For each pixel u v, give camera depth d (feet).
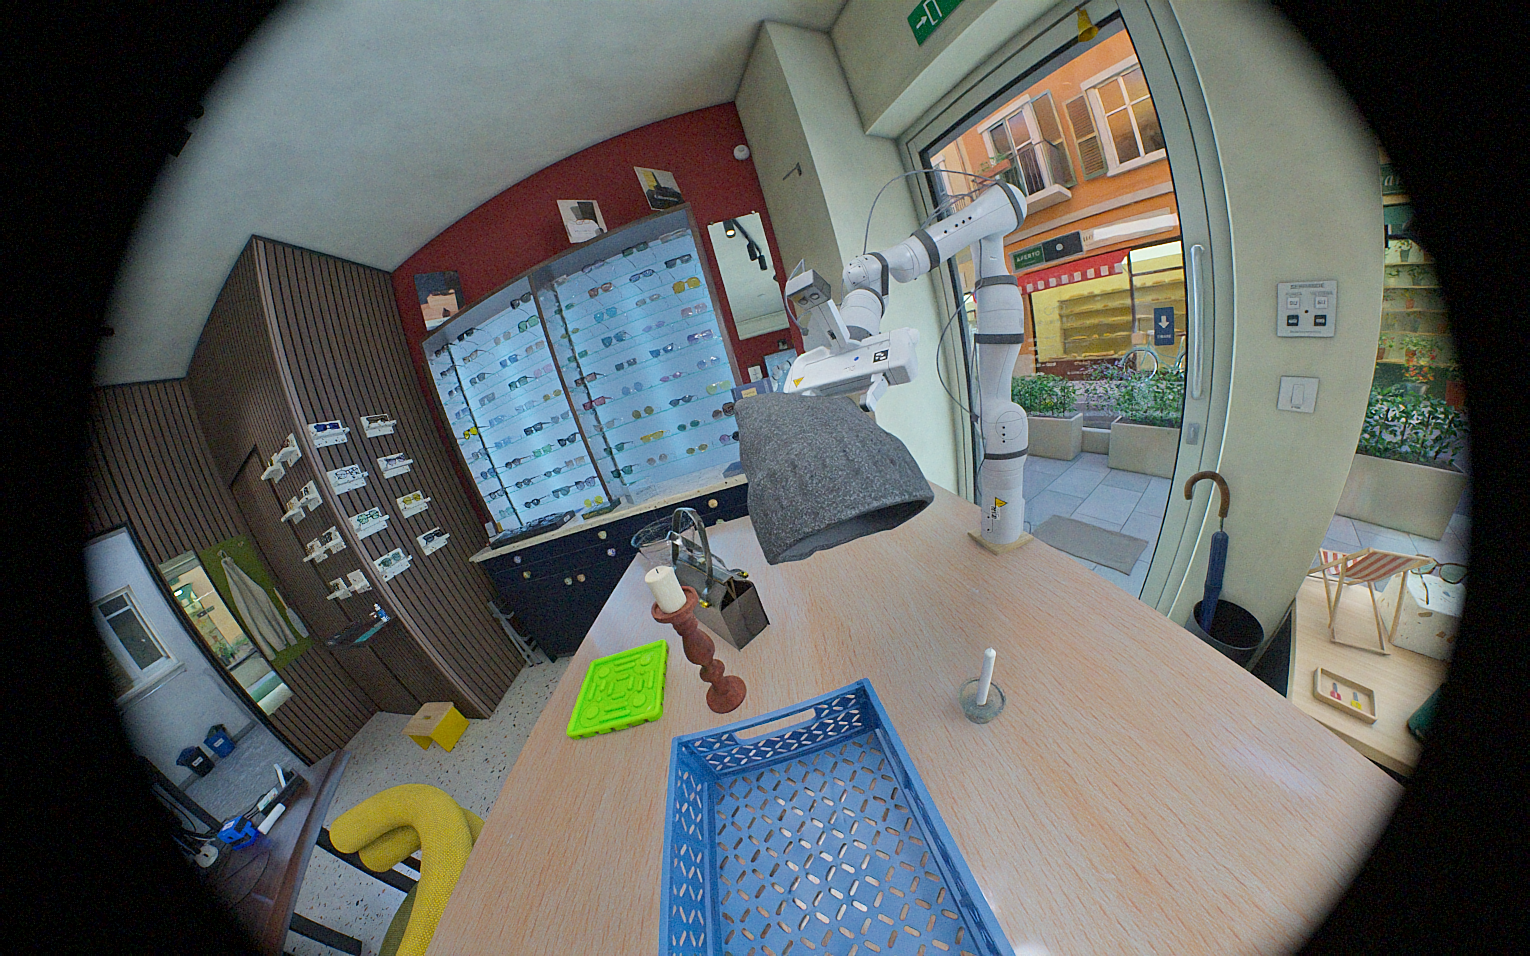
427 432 4.744
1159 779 0.533
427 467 4.654
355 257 2.810
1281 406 0.917
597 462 4.989
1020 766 0.839
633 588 3.028
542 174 3.722
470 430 4.885
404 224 3.003
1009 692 1.134
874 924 0.524
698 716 1.493
